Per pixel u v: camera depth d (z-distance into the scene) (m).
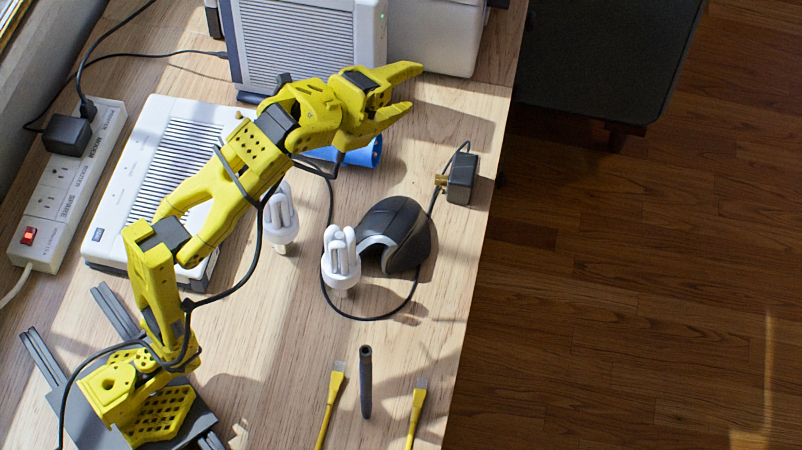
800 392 1.847
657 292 1.966
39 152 1.181
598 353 1.887
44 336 1.043
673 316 1.936
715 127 2.212
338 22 1.088
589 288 1.967
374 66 1.136
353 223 1.138
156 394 0.966
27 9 1.091
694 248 2.027
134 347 1.012
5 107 1.122
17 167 1.210
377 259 1.113
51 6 1.184
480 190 1.170
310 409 1.010
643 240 2.034
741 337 1.913
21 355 1.029
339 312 1.070
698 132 2.201
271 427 0.997
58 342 1.040
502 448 1.775
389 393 1.023
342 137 0.870
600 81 1.893
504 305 1.940
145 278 0.812
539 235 2.033
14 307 1.061
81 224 1.125
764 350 1.898
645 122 1.984
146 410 0.956
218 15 1.258
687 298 1.960
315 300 1.081
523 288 1.963
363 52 1.118
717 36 2.375
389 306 1.080
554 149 2.159
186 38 1.292
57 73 1.271
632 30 1.763
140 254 0.789
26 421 0.987
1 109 1.112
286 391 1.020
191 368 0.969
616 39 1.791
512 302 1.944
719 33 2.382
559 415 1.814
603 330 1.915
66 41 1.278
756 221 2.070
